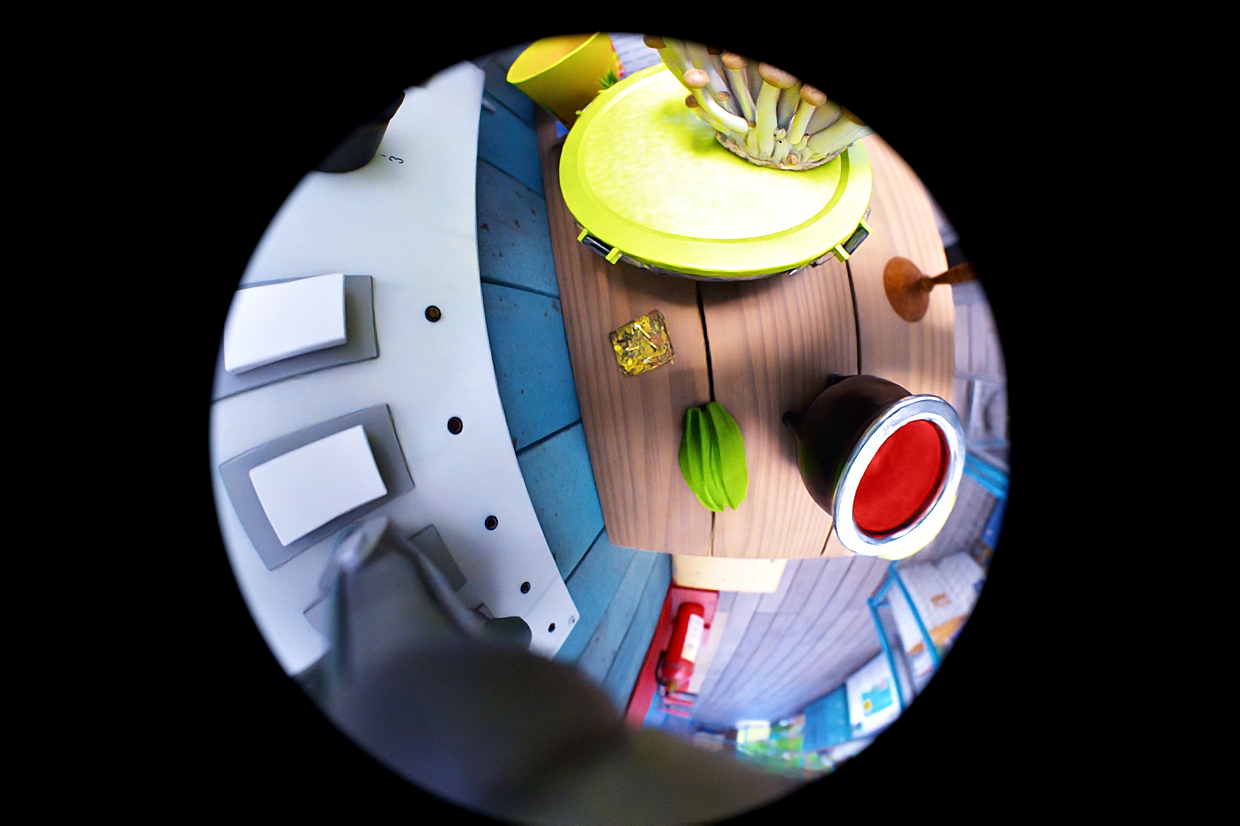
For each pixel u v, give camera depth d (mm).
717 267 72
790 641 1170
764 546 203
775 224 56
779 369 152
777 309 137
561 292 207
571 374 238
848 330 114
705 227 69
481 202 111
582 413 244
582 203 81
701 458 173
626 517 267
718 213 64
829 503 89
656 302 176
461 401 84
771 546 200
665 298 172
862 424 68
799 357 142
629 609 371
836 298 110
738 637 1378
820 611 987
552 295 207
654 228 77
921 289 55
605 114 53
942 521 55
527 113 111
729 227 65
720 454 165
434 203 53
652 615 532
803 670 1204
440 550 68
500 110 80
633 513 260
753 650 1366
